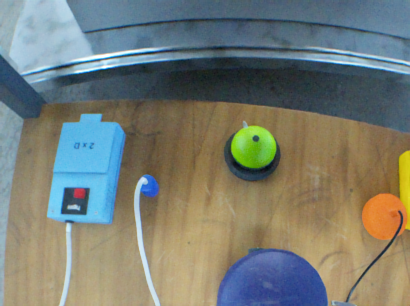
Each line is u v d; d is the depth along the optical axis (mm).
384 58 483
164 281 440
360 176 479
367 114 636
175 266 442
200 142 433
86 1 319
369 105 636
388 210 424
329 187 472
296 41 453
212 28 426
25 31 361
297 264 282
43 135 386
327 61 477
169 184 430
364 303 495
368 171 481
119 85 539
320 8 414
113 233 422
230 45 437
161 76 554
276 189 458
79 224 411
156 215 431
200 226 443
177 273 443
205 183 439
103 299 426
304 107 611
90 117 359
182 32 418
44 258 404
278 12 422
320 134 463
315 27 456
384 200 429
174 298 445
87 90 527
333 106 622
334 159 470
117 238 423
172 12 391
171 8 381
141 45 409
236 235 453
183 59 437
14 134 504
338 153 470
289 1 396
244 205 452
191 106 425
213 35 428
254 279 271
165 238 436
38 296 407
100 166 369
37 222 398
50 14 367
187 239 442
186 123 426
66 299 416
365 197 483
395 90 644
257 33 440
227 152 428
